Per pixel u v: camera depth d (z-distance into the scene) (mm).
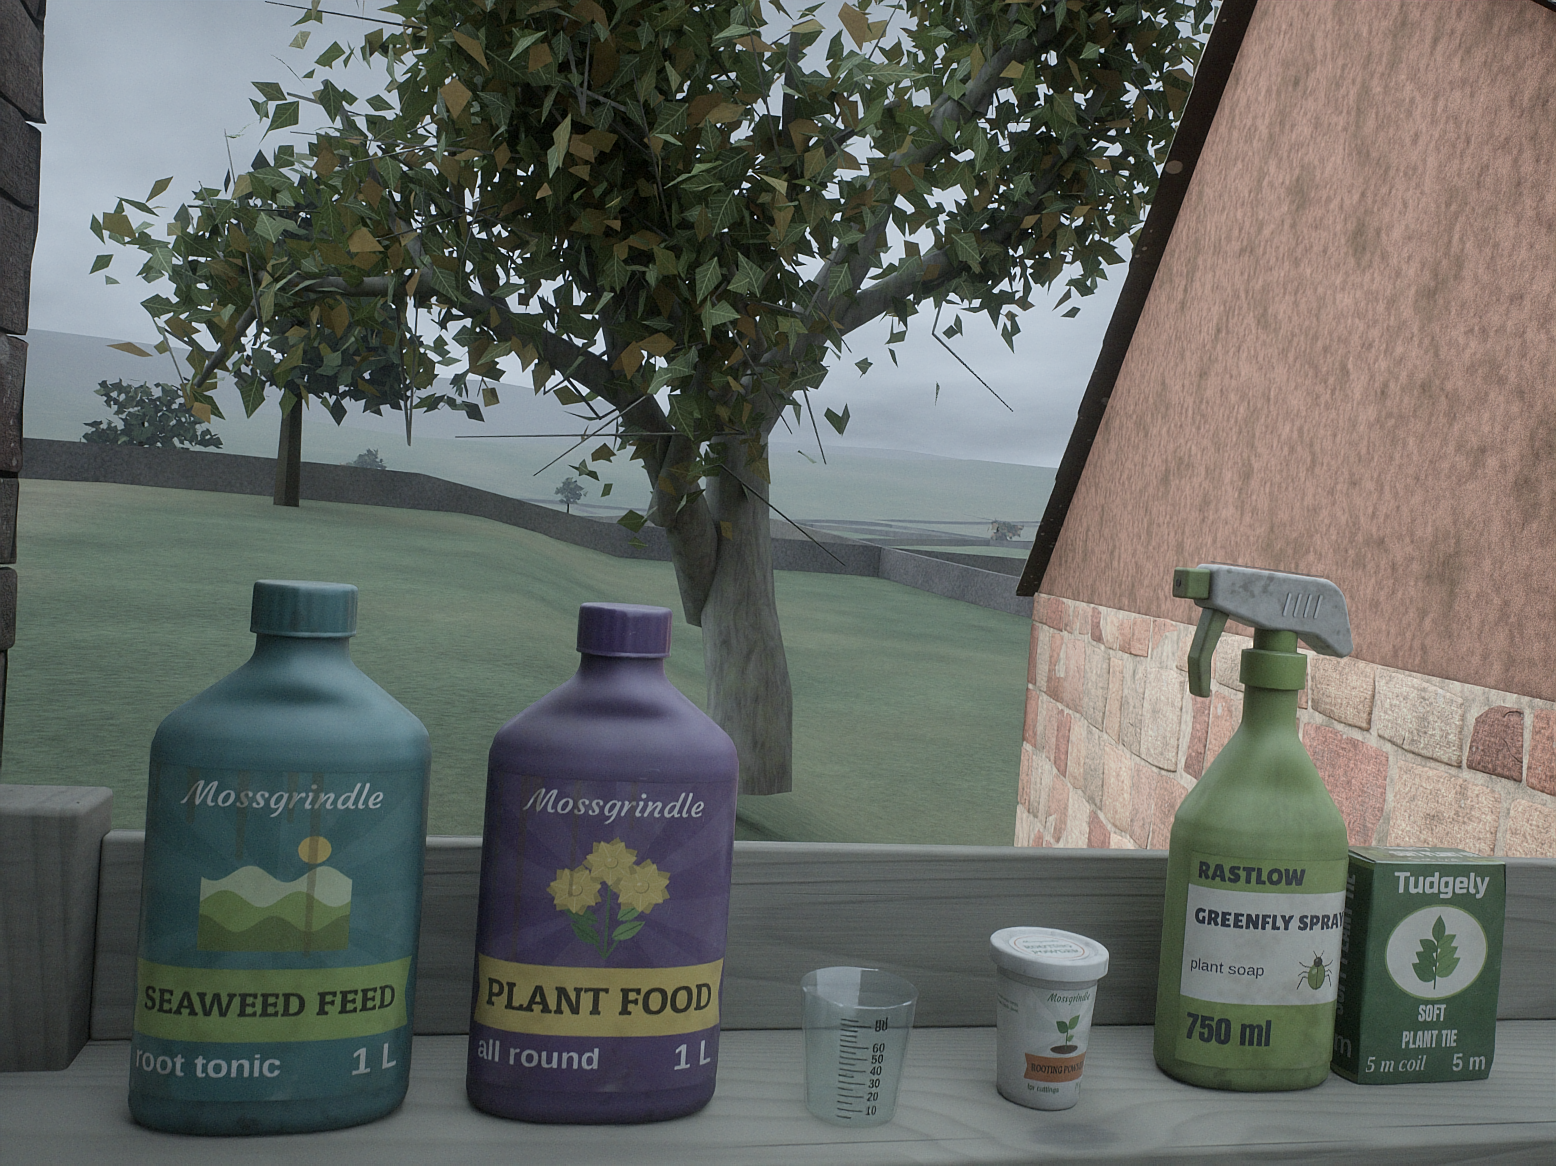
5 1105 556
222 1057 536
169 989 535
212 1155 526
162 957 536
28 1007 588
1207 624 675
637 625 579
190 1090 536
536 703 590
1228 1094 663
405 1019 569
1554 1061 747
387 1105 564
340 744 544
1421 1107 666
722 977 600
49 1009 590
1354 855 701
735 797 596
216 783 533
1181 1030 670
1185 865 673
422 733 572
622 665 581
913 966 719
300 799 539
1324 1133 625
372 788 549
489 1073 573
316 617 549
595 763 568
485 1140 555
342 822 544
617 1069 573
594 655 584
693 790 578
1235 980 662
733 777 593
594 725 574
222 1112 538
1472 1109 668
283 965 540
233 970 536
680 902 578
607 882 569
